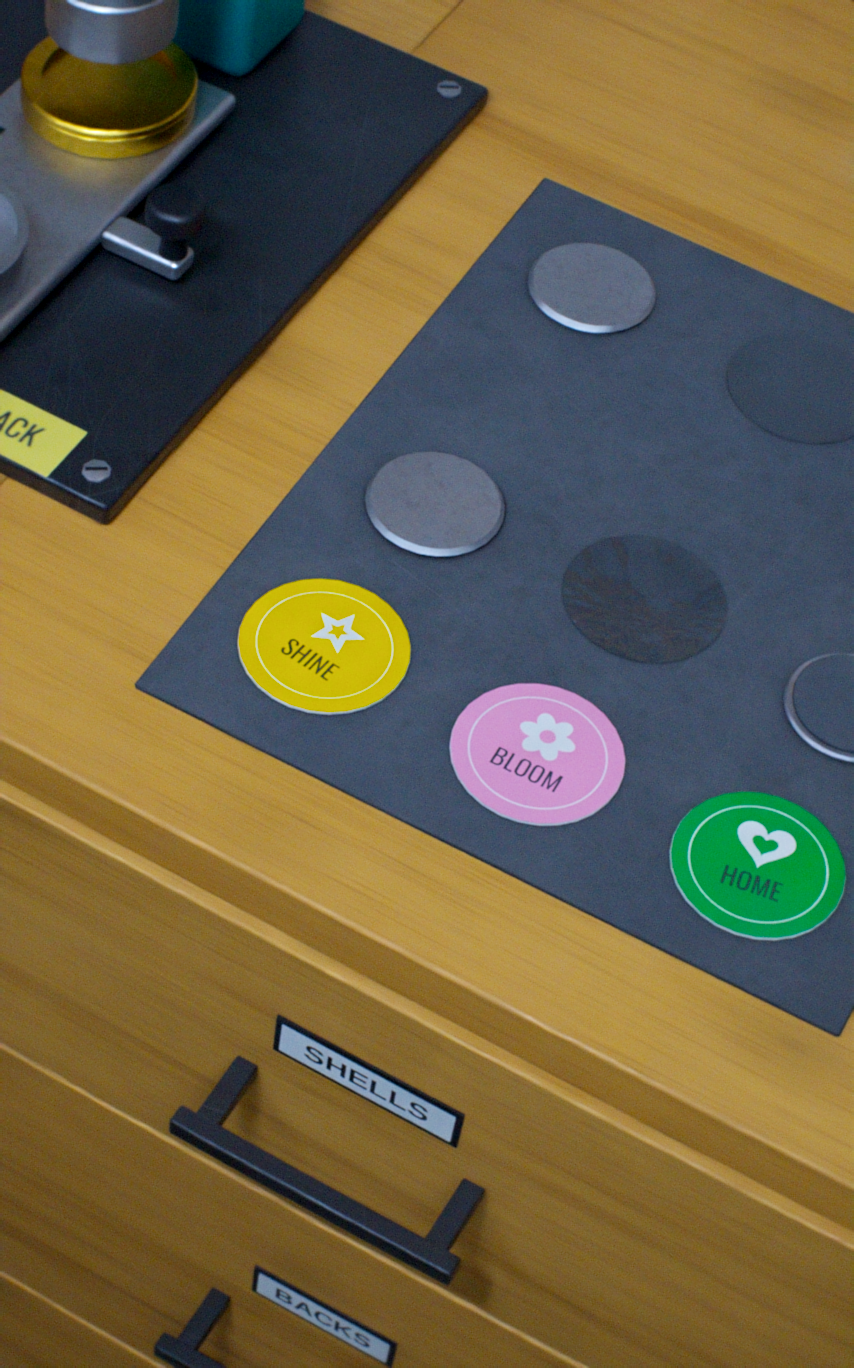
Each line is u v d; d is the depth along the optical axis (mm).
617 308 1233
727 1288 1054
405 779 1062
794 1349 1060
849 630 1134
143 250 1195
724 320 1242
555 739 1080
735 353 1229
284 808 1051
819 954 1032
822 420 1209
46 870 1097
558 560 1140
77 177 1219
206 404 1166
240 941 1059
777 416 1207
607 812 1063
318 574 1121
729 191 1303
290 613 1105
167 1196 1241
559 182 1293
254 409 1179
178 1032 1132
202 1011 1110
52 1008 1174
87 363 1169
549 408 1195
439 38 1351
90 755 1056
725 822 1064
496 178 1290
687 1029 1009
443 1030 1032
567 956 1023
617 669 1108
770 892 1046
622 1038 1003
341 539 1135
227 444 1165
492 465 1170
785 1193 998
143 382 1165
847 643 1130
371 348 1210
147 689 1076
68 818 1073
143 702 1075
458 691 1092
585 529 1153
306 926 1037
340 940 1032
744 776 1081
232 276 1211
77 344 1175
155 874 1061
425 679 1094
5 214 1179
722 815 1066
